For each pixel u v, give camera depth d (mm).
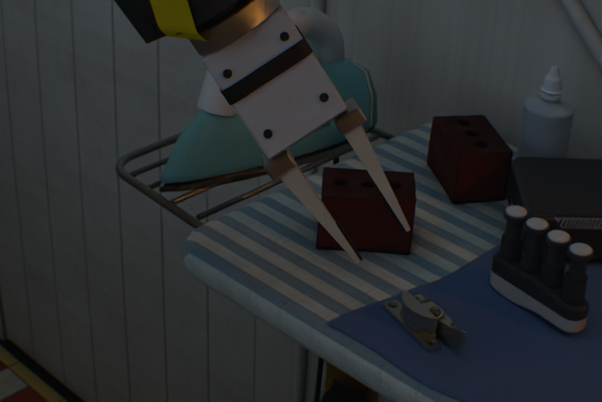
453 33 1154
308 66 737
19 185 1943
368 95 1115
